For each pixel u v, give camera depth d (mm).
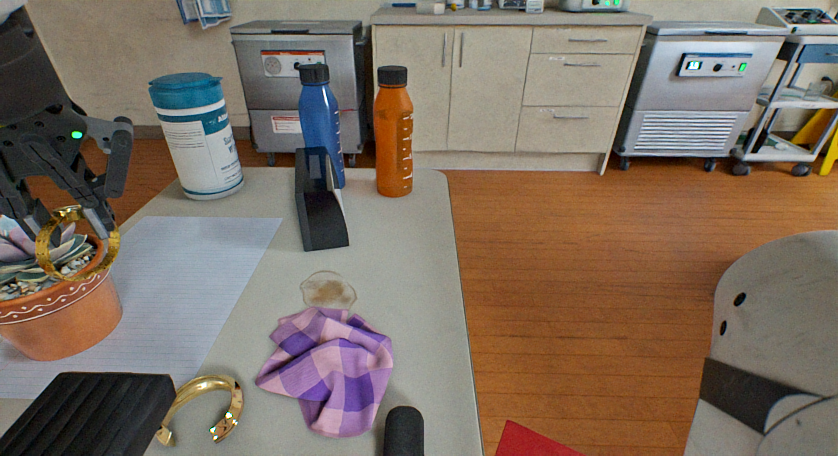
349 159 2535
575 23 2022
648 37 2185
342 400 360
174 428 354
